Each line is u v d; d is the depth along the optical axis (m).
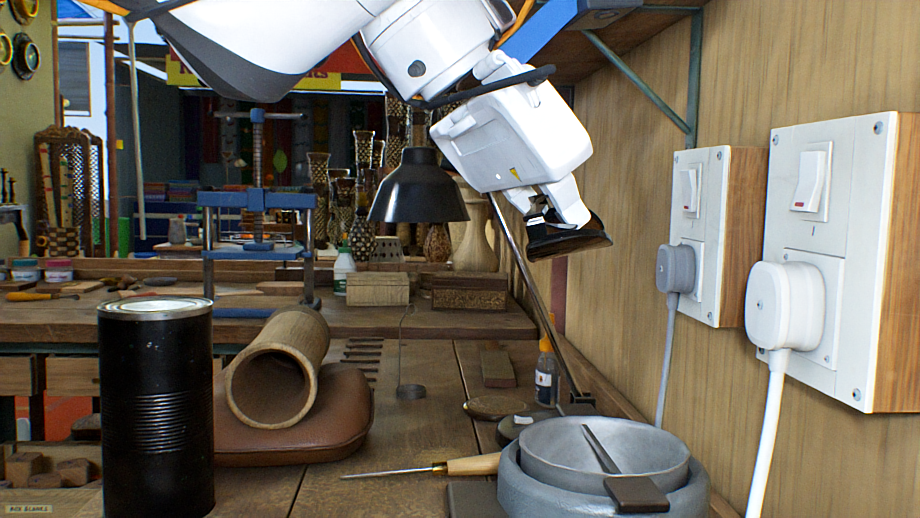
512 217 2.101
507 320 1.600
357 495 0.736
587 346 1.183
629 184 0.967
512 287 2.078
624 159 0.991
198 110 11.899
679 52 0.791
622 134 1.003
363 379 0.959
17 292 1.708
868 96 0.460
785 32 0.564
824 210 0.422
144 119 10.449
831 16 0.502
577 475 0.472
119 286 1.897
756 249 0.575
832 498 0.492
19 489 1.665
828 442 0.498
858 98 0.470
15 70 5.354
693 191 0.612
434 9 0.491
